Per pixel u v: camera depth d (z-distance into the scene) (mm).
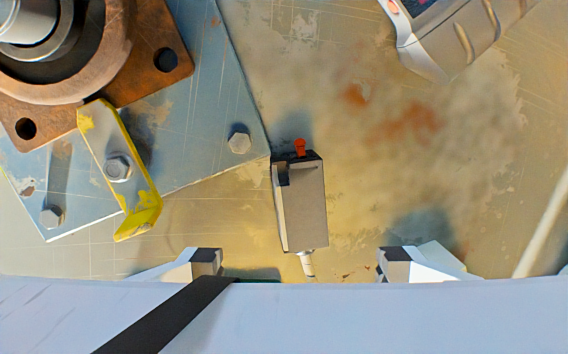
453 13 180
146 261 247
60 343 62
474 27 183
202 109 207
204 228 244
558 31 227
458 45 186
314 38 212
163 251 246
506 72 232
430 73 199
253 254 255
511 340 59
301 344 63
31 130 198
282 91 220
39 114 182
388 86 227
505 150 252
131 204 196
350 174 244
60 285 85
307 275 245
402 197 254
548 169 262
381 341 62
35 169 206
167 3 186
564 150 258
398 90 228
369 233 260
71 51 162
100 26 160
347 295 79
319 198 213
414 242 268
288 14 206
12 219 226
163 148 211
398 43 197
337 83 223
